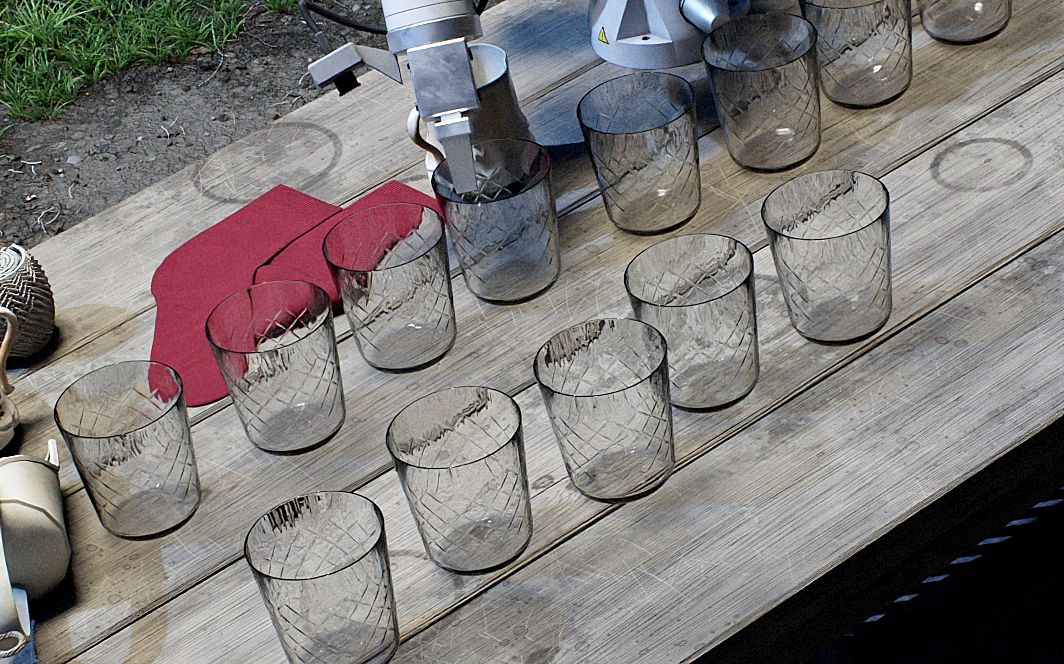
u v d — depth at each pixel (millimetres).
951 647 2392
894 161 2258
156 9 4412
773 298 2139
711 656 1851
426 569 1956
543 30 2517
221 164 2428
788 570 1892
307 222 2326
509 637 1886
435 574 1950
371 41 4262
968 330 2067
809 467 1973
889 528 1912
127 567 2013
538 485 2008
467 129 2151
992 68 2343
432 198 2324
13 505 1957
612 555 1934
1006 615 2421
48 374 2220
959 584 2698
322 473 2061
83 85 4308
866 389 2032
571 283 2199
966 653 2410
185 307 2257
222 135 4118
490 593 1924
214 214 2366
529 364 2125
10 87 4340
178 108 4204
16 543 1960
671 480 1988
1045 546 2720
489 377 2120
